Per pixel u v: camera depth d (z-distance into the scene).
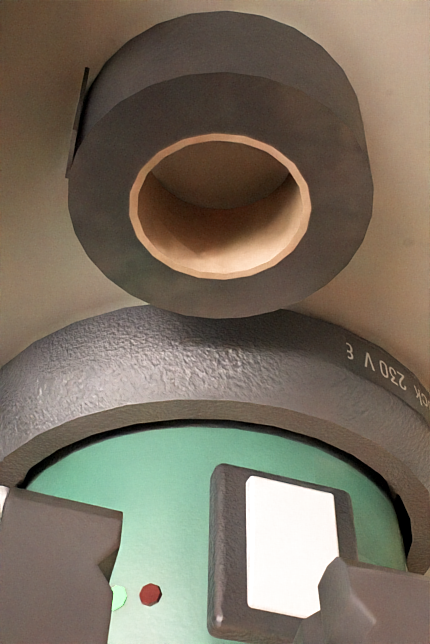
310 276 0.167
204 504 0.177
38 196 0.180
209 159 0.172
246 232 0.174
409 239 0.185
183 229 0.173
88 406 0.188
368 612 0.070
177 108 0.142
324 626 0.076
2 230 0.186
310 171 0.150
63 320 0.205
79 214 0.158
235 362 0.184
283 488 0.174
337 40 0.154
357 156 0.147
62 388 0.191
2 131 0.169
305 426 0.189
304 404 0.186
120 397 0.186
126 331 0.192
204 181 0.176
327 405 0.187
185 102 0.141
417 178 0.174
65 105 0.164
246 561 0.164
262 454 0.187
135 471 0.185
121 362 0.187
